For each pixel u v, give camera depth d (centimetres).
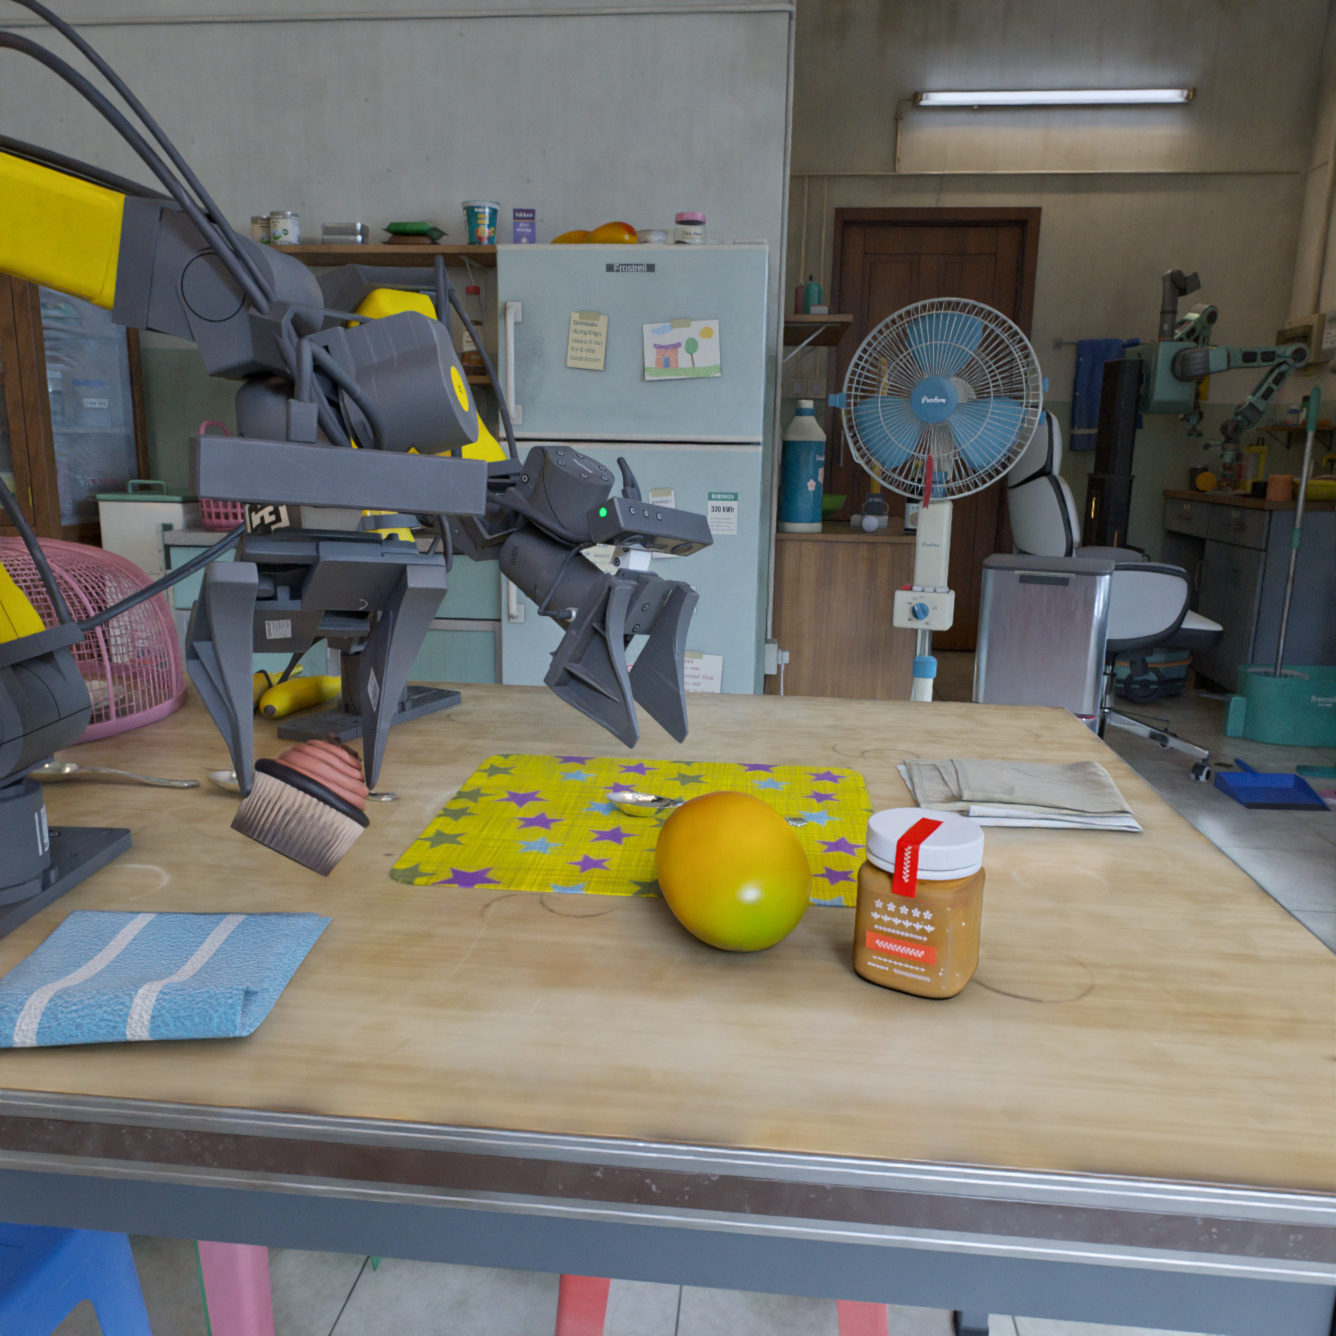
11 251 54.2
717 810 60.3
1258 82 481.1
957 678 488.7
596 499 85.7
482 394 285.2
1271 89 481.2
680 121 267.4
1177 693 454.8
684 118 267.2
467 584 245.2
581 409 220.5
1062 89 489.6
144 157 48.9
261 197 281.4
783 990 55.5
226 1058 48.6
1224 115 485.1
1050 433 330.7
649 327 215.7
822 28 494.5
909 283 521.0
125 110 280.4
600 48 265.9
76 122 282.3
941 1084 47.6
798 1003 54.2
